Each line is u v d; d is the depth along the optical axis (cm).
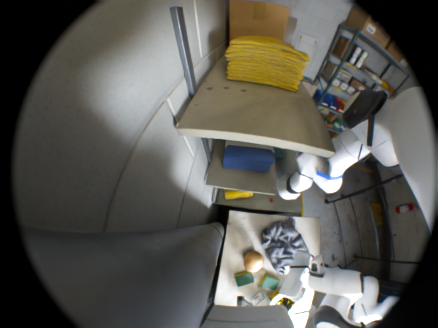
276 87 23.6
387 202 125.8
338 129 165.9
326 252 127.3
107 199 8.5
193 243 11.0
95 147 6.5
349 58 65.2
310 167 41.7
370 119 11.3
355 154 22.8
